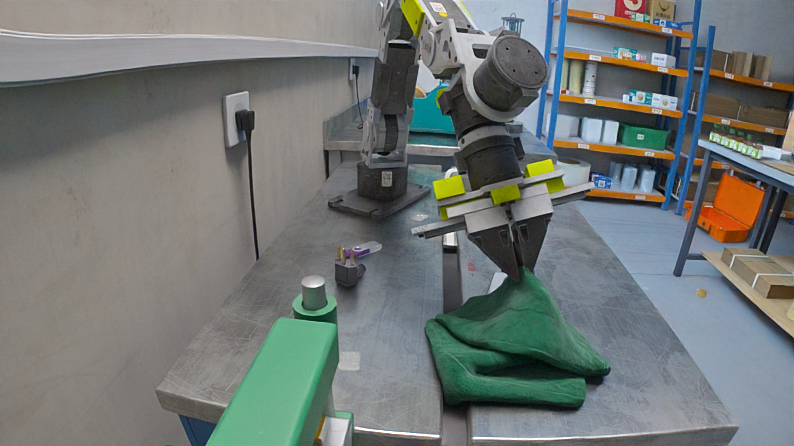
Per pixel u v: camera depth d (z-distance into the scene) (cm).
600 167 358.5
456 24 44.7
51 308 29.0
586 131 314.0
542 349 36.2
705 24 297.3
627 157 352.3
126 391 39.2
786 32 289.2
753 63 283.5
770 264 174.5
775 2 281.5
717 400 33.7
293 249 63.6
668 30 267.2
